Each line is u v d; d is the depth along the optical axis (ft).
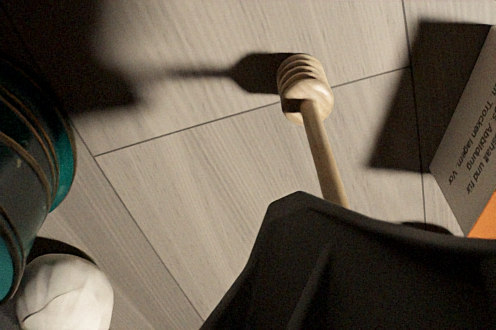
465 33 0.587
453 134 0.660
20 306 0.726
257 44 0.594
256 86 0.633
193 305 0.949
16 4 0.542
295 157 0.712
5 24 0.558
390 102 0.654
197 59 0.604
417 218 0.807
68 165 0.683
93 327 0.745
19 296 0.732
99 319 0.754
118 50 0.591
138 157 0.702
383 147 0.705
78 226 0.793
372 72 0.623
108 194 0.748
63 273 0.739
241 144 0.693
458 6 0.563
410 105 0.658
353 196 0.767
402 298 0.257
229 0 0.555
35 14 0.552
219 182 0.739
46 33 0.570
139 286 0.904
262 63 0.611
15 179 0.528
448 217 0.809
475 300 0.224
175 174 0.726
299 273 0.335
